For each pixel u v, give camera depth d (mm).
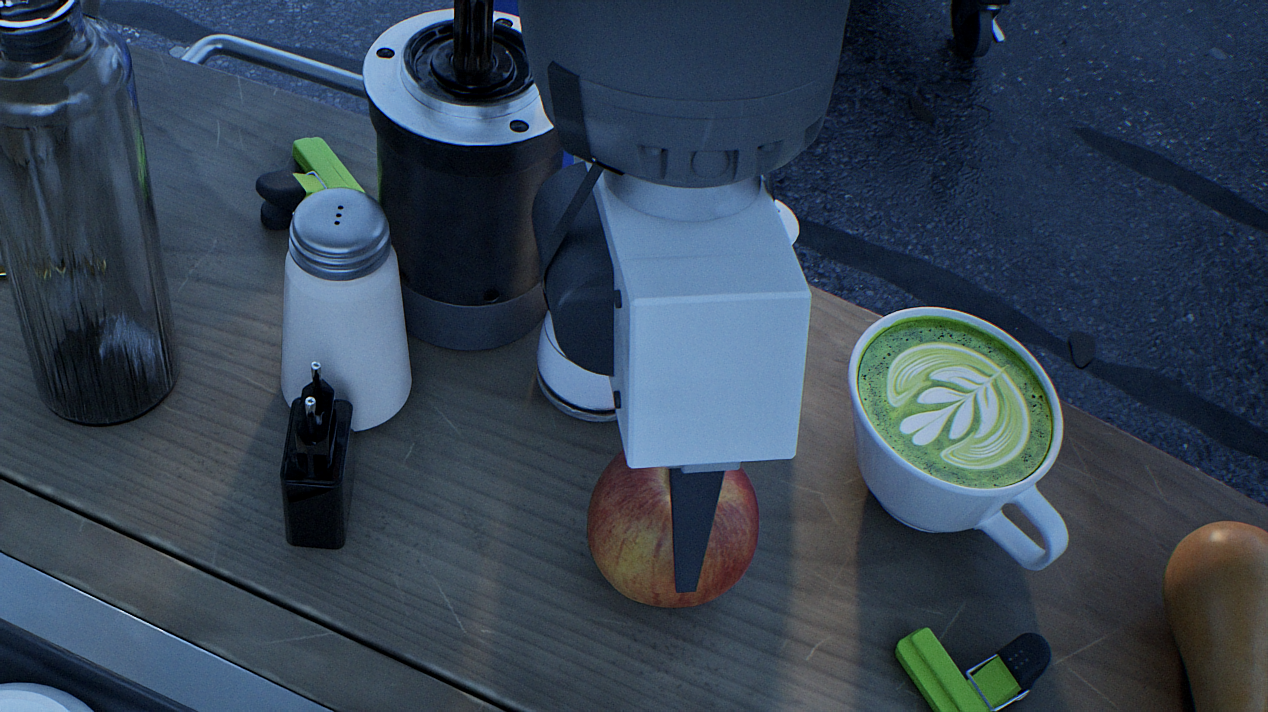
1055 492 673
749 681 639
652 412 510
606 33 434
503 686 647
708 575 613
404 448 709
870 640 644
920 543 665
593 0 426
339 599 673
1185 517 661
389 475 702
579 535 680
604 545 626
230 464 711
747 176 467
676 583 608
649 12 419
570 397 697
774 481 687
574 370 683
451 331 723
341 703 649
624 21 427
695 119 446
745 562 620
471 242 672
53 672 660
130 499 706
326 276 637
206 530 695
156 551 692
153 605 679
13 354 753
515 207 657
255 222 784
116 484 711
